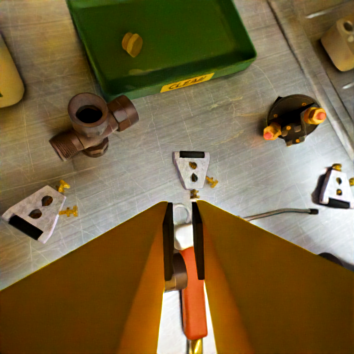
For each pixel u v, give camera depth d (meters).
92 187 0.302
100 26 0.347
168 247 0.074
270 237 0.053
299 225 0.357
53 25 0.336
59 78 0.322
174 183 0.327
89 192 0.300
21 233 0.275
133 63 0.347
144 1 0.373
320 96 0.417
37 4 0.337
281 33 0.428
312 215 0.366
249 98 0.385
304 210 0.348
